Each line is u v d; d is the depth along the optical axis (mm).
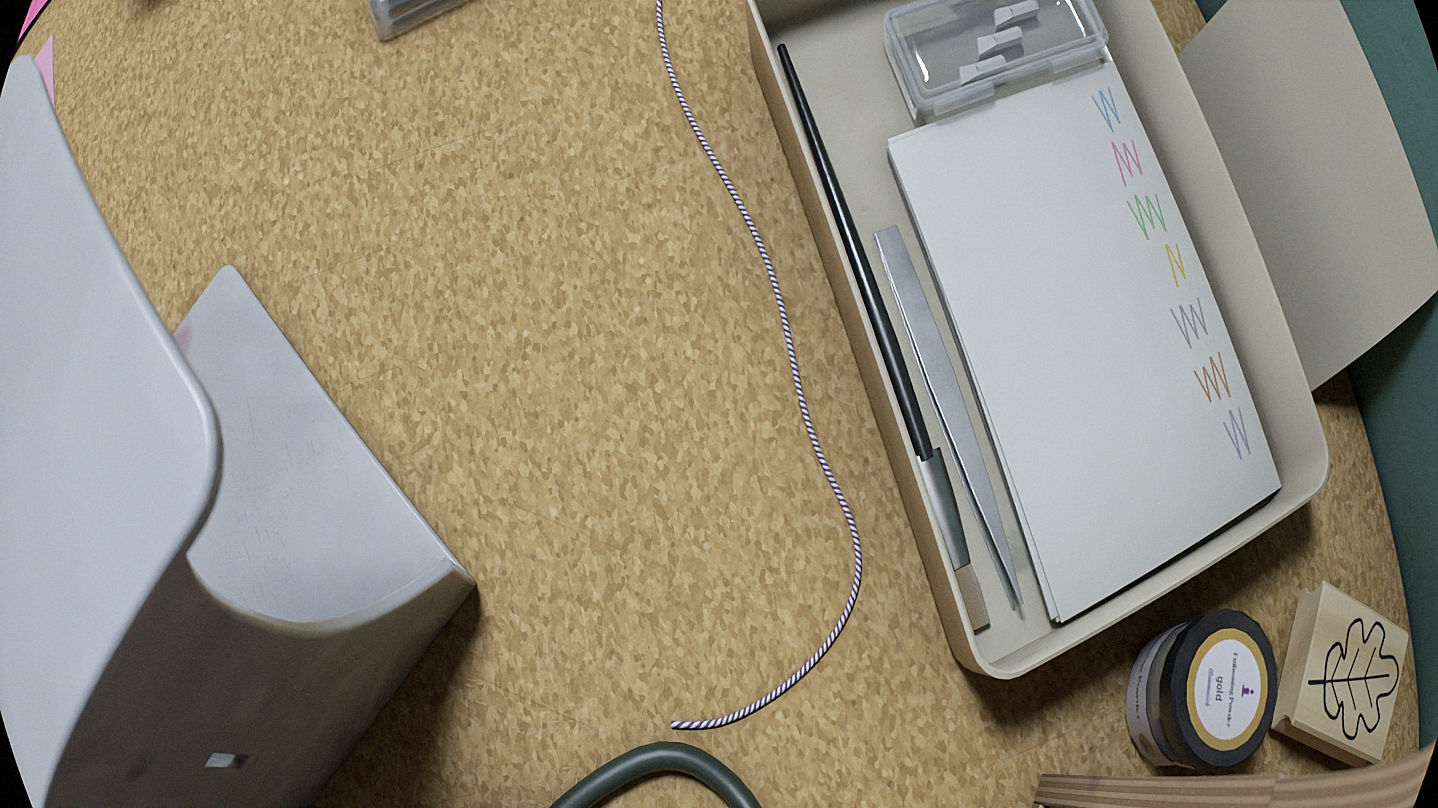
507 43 388
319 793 322
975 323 348
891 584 342
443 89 383
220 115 383
